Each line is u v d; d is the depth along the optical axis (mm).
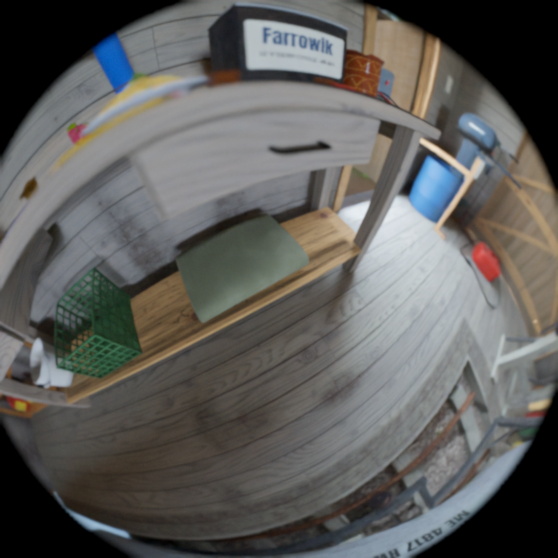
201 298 646
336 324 904
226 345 867
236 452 614
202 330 680
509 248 800
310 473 549
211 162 196
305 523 471
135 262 763
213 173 211
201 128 149
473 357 705
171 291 765
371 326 889
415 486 374
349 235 900
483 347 718
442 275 1034
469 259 1125
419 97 532
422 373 733
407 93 581
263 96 127
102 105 160
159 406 702
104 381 547
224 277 680
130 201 527
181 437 633
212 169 205
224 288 661
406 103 671
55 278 453
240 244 752
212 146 177
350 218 1284
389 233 1219
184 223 779
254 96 124
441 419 673
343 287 1003
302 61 149
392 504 351
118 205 502
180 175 187
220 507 433
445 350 772
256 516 410
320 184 864
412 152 372
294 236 894
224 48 112
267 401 739
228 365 821
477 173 561
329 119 202
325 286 1008
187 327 685
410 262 1088
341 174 999
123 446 544
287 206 1052
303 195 1035
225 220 906
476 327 805
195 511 395
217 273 689
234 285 666
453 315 875
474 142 458
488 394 526
